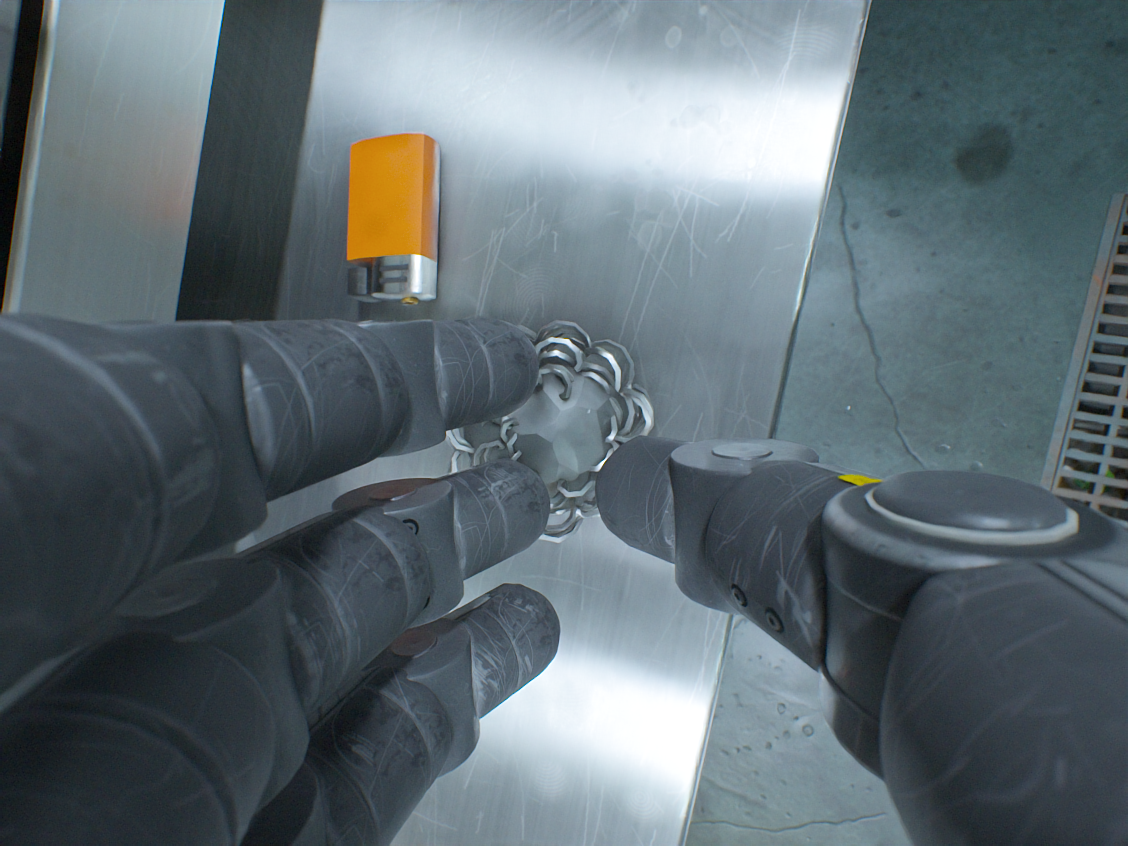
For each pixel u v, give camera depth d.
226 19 0.277
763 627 0.083
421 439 0.094
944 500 0.060
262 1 0.270
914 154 0.743
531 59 0.227
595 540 0.217
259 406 0.063
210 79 0.197
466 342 0.102
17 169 0.208
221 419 0.058
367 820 0.079
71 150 0.164
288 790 0.074
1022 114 0.706
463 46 0.237
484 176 0.233
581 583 0.219
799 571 0.072
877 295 0.756
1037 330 0.700
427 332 0.094
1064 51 0.693
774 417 0.198
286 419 0.066
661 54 0.211
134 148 0.179
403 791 0.086
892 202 0.750
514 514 0.112
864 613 0.062
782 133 0.197
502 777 0.229
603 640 0.216
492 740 0.231
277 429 0.065
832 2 0.192
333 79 0.257
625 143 0.215
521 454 0.182
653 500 0.108
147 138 0.182
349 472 0.254
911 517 0.061
